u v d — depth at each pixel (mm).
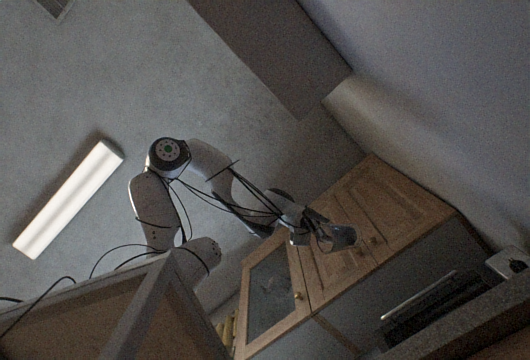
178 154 837
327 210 1691
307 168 2126
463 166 644
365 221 1337
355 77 815
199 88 1946
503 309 443
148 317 335
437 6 328
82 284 449
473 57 344
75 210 2198
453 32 339
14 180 2200
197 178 2168
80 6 1792
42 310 434
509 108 362
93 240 2371
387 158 1436
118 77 1930
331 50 760
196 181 2177
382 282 1114
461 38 336
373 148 1574
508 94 344
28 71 1928
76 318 469
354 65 739
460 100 441
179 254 779
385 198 1350
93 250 2405
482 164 553
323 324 1192
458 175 720
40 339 485
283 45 758
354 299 1145
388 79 618
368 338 1213
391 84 626
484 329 454
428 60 429
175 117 2015
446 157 692
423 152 822
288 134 2042
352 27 566
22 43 1871
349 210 1502
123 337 293
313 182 2163
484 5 277
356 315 1172
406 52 465
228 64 1890
